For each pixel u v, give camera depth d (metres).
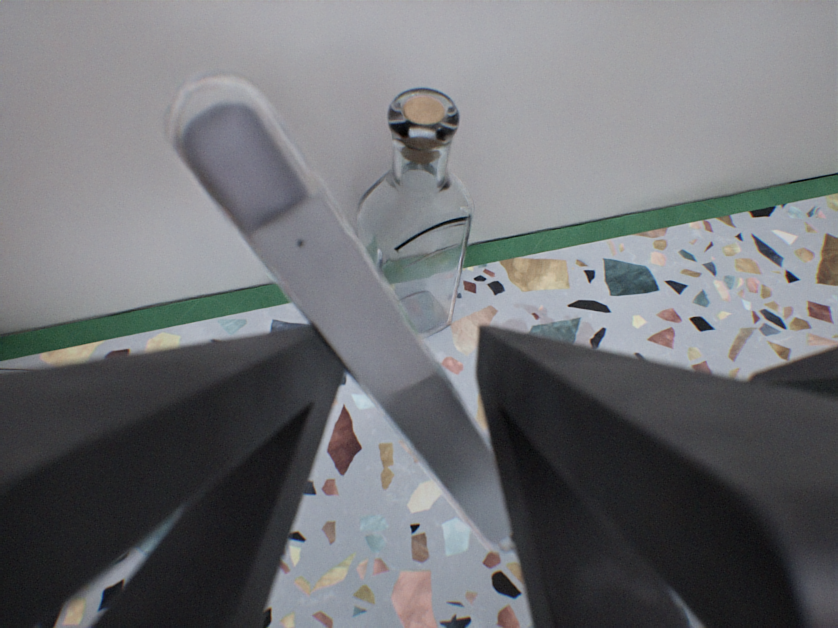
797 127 0.364
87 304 0.326
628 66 0.285
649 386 0.054
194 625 0.062
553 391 0.061
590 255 0.375
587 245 0.379
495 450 0.090
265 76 0.238
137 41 0.212
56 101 0.223
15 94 0.216
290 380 0.076
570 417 0.056
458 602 0.272
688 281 0.369
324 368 0.092
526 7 0.243
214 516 0.072
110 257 0.300
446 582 0.276
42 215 0.266
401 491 0.296
